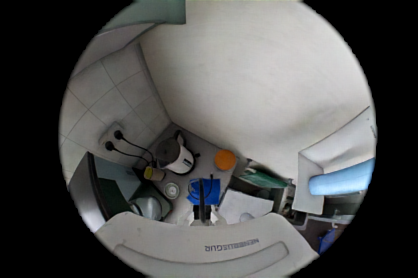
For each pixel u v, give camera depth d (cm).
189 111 39.6
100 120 15.6
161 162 30.7
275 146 28.7
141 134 40.3
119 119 24.3
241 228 5.3
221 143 50.2
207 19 7.8
